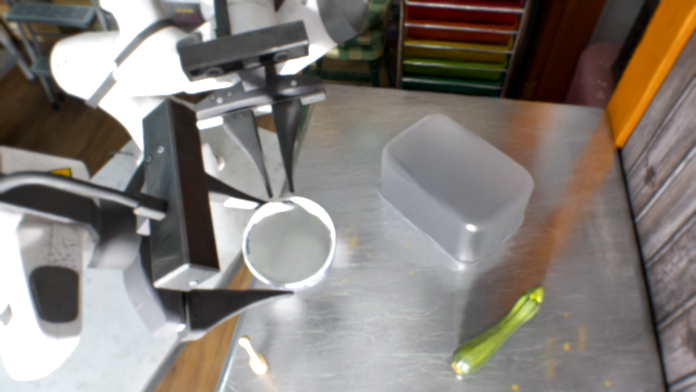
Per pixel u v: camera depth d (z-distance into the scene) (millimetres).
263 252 451
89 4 2119
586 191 806
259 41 445
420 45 1554
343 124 929
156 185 290
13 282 244
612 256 730
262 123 2202
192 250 262
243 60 447
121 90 802
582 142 873
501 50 1517
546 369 634
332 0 566
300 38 447
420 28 1526
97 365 839
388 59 1980
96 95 805
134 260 315
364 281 725
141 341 862
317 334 678
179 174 284
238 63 449
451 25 1479
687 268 620
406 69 1671
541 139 882
